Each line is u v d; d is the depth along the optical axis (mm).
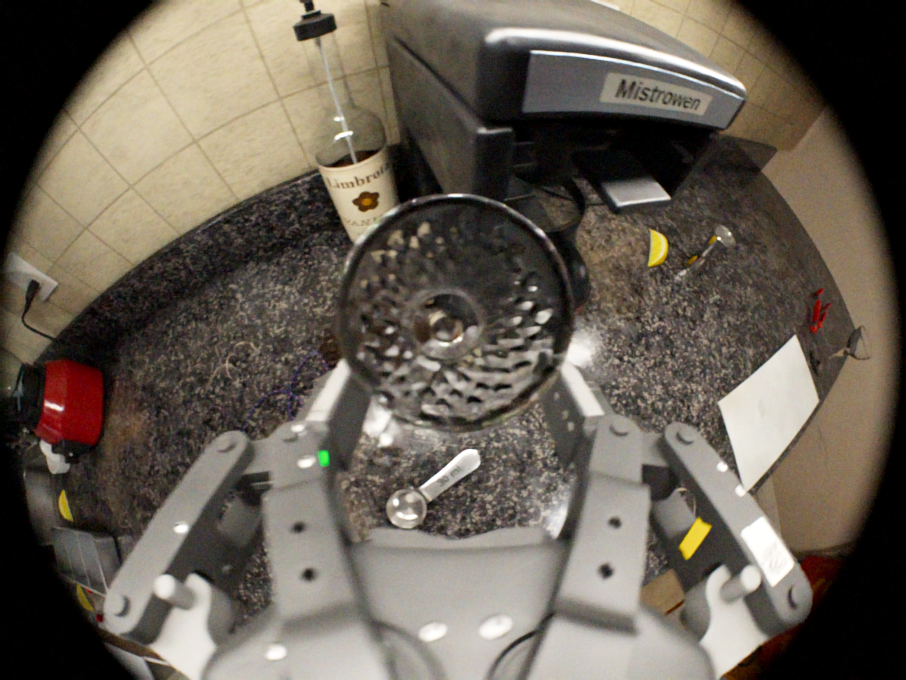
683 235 396
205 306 368
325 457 71
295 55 174
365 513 280
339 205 288
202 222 297
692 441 55
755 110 304
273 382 328
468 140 99
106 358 343
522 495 284
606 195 118
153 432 304
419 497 284
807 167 434
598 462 56
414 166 267
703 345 331
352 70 213
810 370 307
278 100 211
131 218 223
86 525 233
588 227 395
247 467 61
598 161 124
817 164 385
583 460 71
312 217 371
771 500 874
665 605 854
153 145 172
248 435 307
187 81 140
